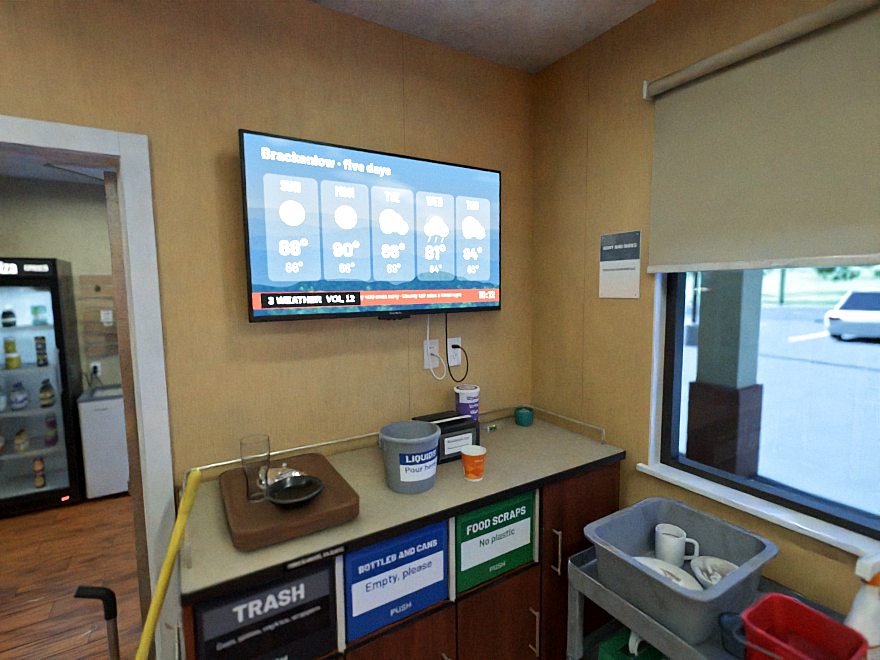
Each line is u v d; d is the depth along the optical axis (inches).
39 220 140.83
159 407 49.90
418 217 61.46
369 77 60.23
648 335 59.97
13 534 117.90
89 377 150.65
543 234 75.71
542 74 73.64
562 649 59.27
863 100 39.80
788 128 44.66
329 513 41.77
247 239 50.26
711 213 51.42
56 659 77.62
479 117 70.16
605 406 66.80
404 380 66.79
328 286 55.56
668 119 55.31
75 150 44.39
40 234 141.21
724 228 50.31
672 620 41.37
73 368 136.93
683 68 51.99
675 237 55.26
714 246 51.36
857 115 40.17
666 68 55.57
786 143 44.88
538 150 75.51
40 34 42.74
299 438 59.09
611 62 62.28
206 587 34.47
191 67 49.41
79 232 146.24
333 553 39.75
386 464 50.45
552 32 62.87
